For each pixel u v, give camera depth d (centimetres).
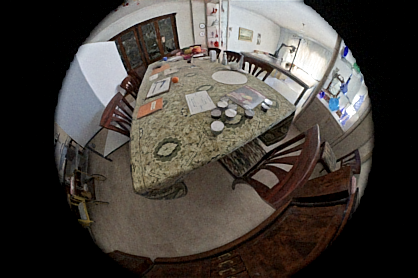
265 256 19.6
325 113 70.7
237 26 213.5
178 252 44.5
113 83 63.0
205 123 44.8
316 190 46.3
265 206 77.8
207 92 59.4
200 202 84.8
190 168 33.4
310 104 92.9
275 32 246.4
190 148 37.8
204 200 86.2
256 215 73.3
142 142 39.3
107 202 54.0
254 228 63.3
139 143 39.0
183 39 209.5
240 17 170.0
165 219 70.1
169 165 33.5
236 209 79.6
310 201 47.0
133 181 28.1
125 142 99.8
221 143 38.5
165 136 41.1
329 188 29.8
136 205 73.0
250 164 62.7
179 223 69.4
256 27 222.2
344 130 42.3
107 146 93.4
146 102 57.7
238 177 58.5
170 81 71.2
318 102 77.0
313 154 20.5
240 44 303.7
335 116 56.4
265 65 78.2
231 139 39.4
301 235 17.8
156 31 120.1
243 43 301.7
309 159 20.8
